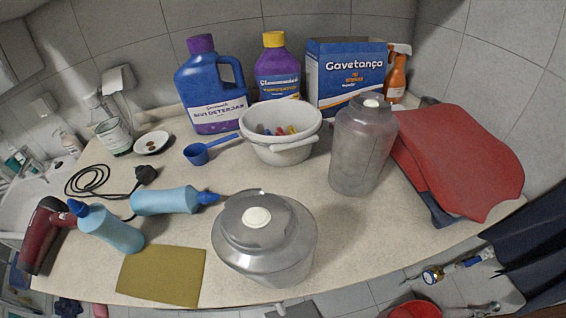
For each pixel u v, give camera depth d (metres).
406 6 0.510
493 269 0.411
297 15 0.510
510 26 0.262
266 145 0.396
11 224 0.457
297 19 0.520
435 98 0.574
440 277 0.594
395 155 0.386
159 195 0.356
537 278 0.225
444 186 0.297
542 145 0.282
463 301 0.506
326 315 0.834
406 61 0.678
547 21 0.170
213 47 0.425
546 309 0.177
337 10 0.511
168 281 0.279
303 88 0.686
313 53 0.474
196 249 0.328
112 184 0.450
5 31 0.205
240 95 0.510
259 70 0.488
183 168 0.482
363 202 0.386
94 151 0.562
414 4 0.504
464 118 0.432
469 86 0.459
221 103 0.504
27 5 0.196
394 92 0.603
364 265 0.293
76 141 0.583
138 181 0.426
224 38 0.526
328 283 0.277
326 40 0.507
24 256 0.211
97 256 0.302
